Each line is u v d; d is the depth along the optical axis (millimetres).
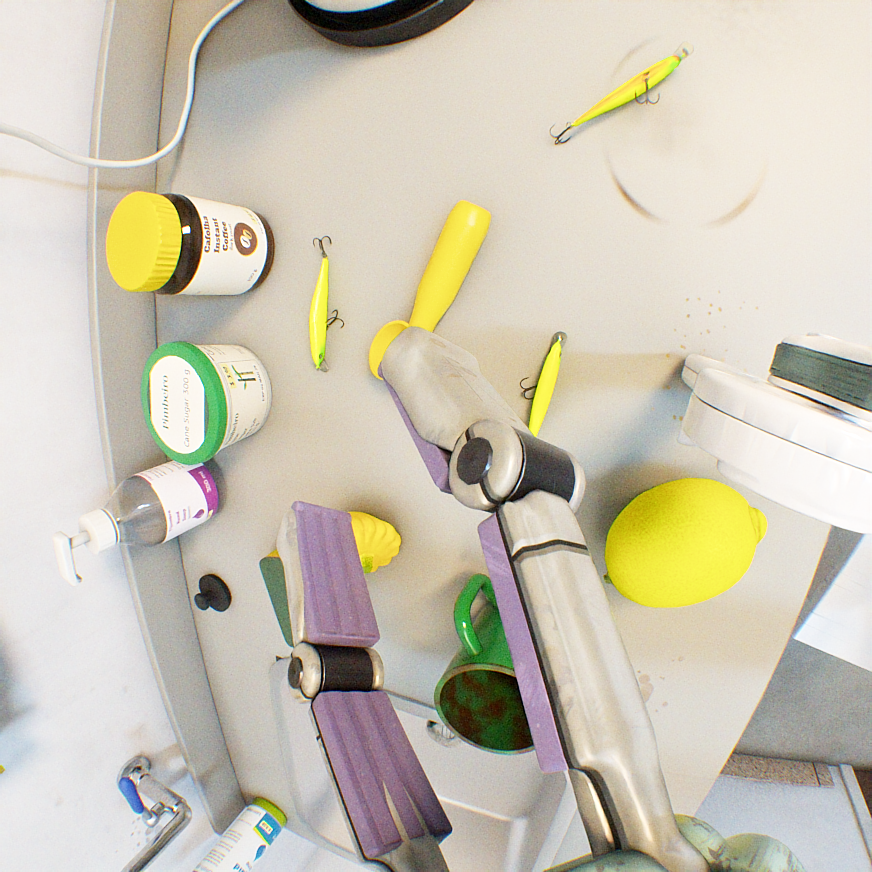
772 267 227
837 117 187
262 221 350
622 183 250
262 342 377
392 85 285
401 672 406
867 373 77
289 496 404
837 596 357
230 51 324
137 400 416
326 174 320
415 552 367
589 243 267
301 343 362
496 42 252
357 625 89
